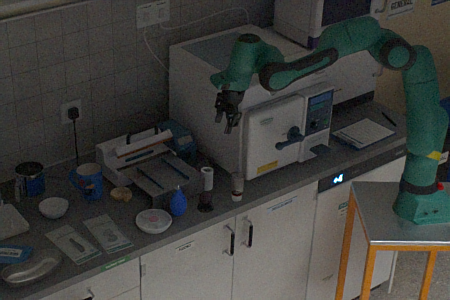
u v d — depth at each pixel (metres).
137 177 2.767
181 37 3.075
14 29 2.634
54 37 2.738
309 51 3.086
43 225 2.640
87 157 3.014
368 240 2.749
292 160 2.922
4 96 2.721
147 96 3.101
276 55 2.524
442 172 4.004
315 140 2.945
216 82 2.555
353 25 2.520
